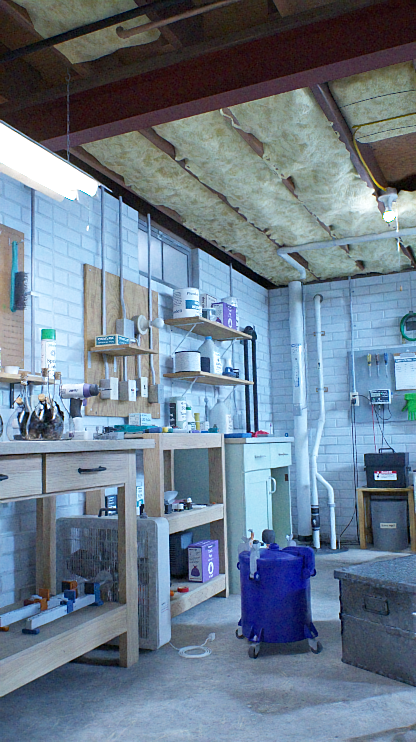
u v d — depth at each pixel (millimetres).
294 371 5723
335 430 5662
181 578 3569
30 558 2830
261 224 4329
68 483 2258
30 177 2325
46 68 2880
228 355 5051
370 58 2117
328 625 3053
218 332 4494
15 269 2766
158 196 3695
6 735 1981
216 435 3668
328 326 5765
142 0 2107
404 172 4119
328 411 5702
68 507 3105
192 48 2346
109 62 2664
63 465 2239
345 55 2173
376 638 2425
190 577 3476
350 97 2827
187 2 2415
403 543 5060
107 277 3507
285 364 5902
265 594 2659
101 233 3472
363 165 3494
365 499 5422
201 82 2397
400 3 2086
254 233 4548
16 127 2757
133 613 2610
